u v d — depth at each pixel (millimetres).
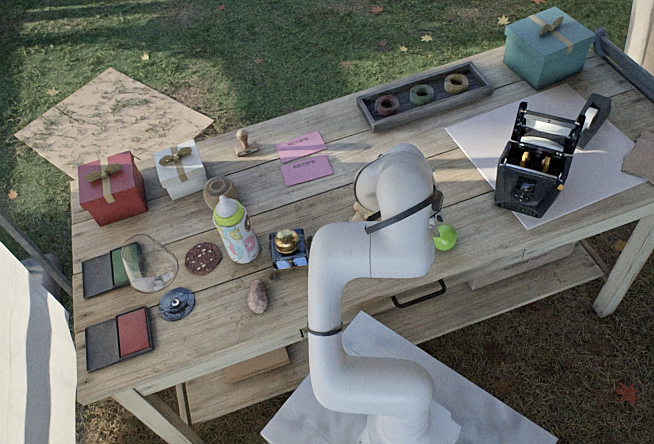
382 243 735
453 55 2839
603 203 1254
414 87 1545
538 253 1363
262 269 1265
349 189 1381
